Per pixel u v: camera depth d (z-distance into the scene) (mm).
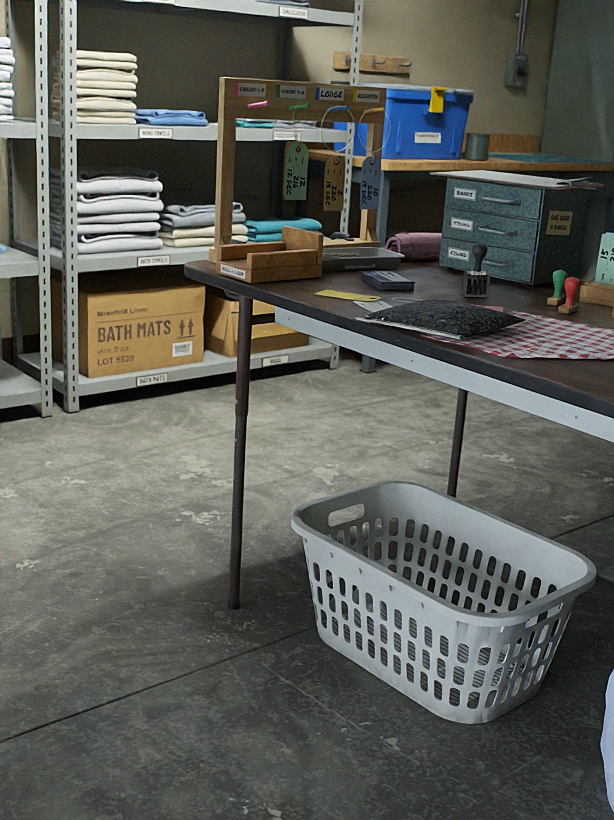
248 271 1933
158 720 1804
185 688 1906
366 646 1975
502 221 2097
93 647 2022
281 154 4210
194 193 4020
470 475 3070
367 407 3666
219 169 2082
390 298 1891
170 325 3613
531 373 1433
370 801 1628
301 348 4034
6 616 2115
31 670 1929
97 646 2027
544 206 2030
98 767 1668
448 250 2209
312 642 2093
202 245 3651
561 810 1630
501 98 5001
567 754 1775
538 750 1782
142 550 2453
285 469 3028
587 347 1598
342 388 3879
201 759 1706
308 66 4198
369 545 2245
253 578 2349
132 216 3418
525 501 2896
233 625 2140
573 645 2139
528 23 4974
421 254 2313
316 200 4430
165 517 2646
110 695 1868
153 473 2935
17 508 2642
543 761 1752
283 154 4199
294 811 1595
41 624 2094
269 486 2893
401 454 3212
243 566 2405
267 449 3184
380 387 3922
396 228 4791
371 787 1662
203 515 2673
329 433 3366
